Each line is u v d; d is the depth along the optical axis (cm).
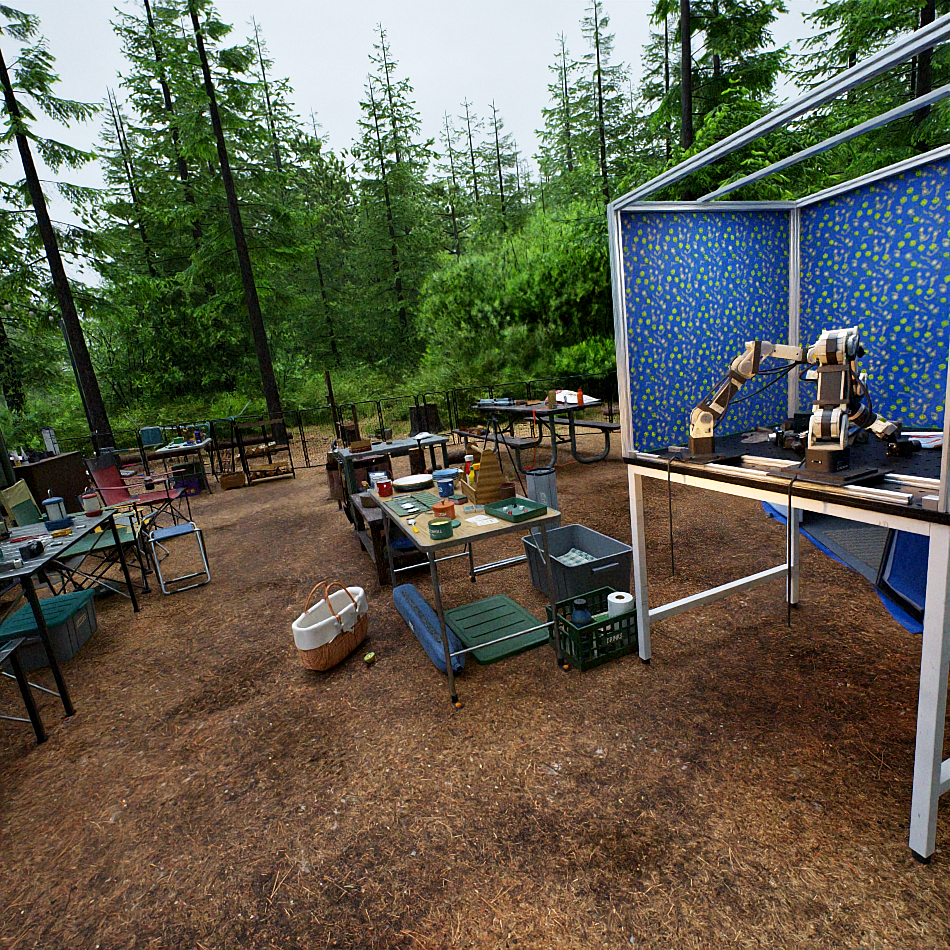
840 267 204.3
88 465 506.6
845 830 136.8
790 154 904.5
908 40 97.7
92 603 323.4
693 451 175.4
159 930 133.1
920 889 120.5
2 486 406.3
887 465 146.5
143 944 130.1
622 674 214.5
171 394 1713.8
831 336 133.3
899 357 191.3
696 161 147.2
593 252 1042.2
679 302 202.4
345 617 249.2
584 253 1009.9
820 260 210.9
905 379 190.9
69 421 1482.6
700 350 209.8
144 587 380.7
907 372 189.8
